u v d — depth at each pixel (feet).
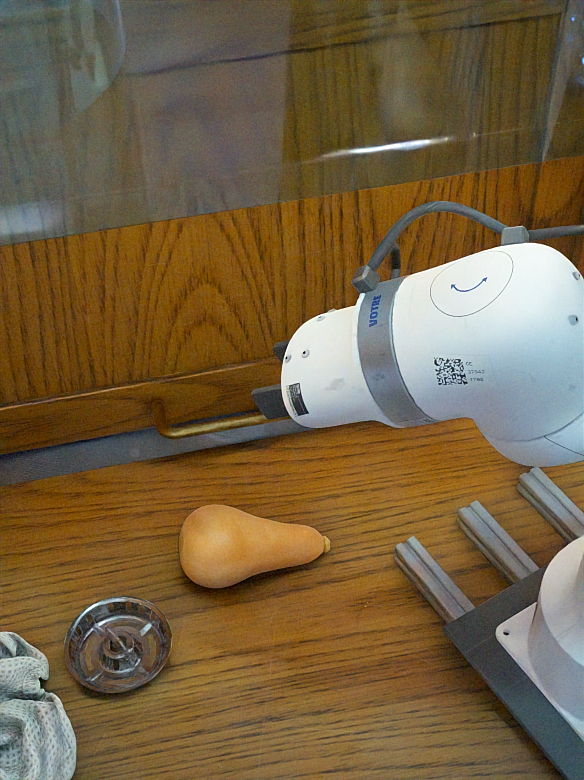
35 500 3.335
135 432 3.450
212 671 2.965
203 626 3.052
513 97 2.827
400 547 3.117
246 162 2.805
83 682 2.899
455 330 1.817
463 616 2.952
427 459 3.394
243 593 3.114
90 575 3.164
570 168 3.008
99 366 3.211
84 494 3.345
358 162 2.876
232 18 2.494
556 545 3.187
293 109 2.721
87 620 3.039
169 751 2.827
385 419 1.970
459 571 3.141
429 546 3.196
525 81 2.799
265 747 2.828
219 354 3.275
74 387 3.252
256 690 2.927
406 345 1.872
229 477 3.371
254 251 3.020
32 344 3.098
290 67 2.635
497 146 2.930
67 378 3.220
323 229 3.013
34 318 3.032
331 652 2.992
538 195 3.055
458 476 3.350
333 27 2.561
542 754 2.796
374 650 2.992
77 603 3.108
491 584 3.111
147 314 3.105
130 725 2.874
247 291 3.119
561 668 2.662
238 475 3.375
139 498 3.330
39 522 3.284
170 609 3.088
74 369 3.200
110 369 3.229
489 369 1.809
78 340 3.122
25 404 3.237
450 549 3.188
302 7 2.509
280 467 3.390
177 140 2.717
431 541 3.207
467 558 3.167
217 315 3.162
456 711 2.875
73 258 2.912
